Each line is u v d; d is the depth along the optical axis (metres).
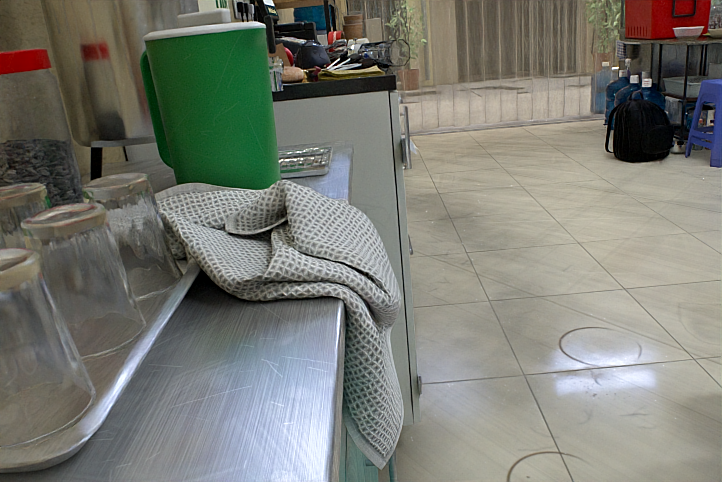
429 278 2.460
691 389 1.597
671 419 1.490
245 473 0.280
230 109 0.612
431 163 4.420
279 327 0.419
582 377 1.703
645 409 1.539
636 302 2.098
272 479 0.275
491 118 6.097
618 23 8.903
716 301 2.046
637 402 1.569
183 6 0.747
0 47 0.807
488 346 1.913
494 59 10.677
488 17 10.433
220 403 0.337
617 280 2.278
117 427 0.323
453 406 1.635
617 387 1.641
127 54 0.733
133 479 0.282
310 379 0.352
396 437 0.548
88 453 0.304
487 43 10.583
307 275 0.451
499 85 8.878
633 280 2.265
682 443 1.404
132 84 0.746
